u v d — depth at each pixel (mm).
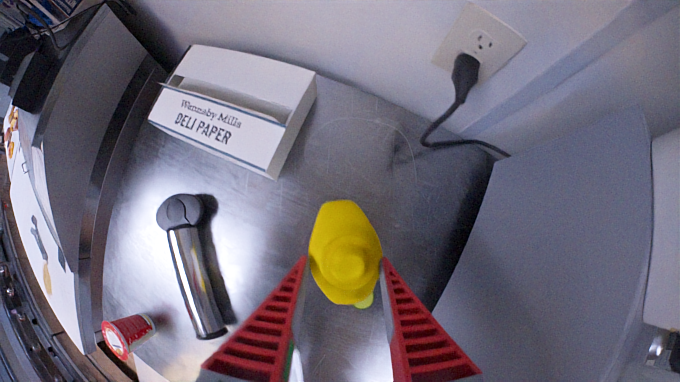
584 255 110
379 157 355
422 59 267
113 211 321
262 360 102
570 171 159
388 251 341
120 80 300
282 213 340
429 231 347
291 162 348
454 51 221
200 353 305
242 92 289
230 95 309
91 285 327
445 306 280
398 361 101
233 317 318
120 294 303
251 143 282
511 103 250
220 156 327
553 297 125
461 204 354
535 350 111
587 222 119
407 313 135
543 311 128
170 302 312
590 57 100
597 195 113
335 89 364
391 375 319
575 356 67
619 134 88
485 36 175
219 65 292
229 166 343
